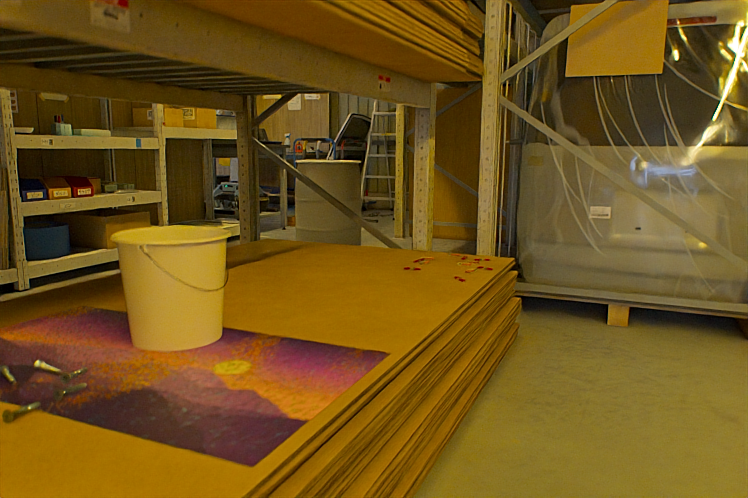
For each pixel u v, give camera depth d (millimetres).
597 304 3210
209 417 1049
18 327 1558
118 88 2409
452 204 5394
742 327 2753
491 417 1845
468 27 2342
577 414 1871
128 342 1447
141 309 1365
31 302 1812
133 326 1397
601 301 2828
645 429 1775
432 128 2825
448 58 2104
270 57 1558
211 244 1384
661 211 2609
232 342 1454
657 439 1714
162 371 1262
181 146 5334
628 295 2717
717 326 2826
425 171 2824
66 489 829
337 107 8297
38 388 1168
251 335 1509
